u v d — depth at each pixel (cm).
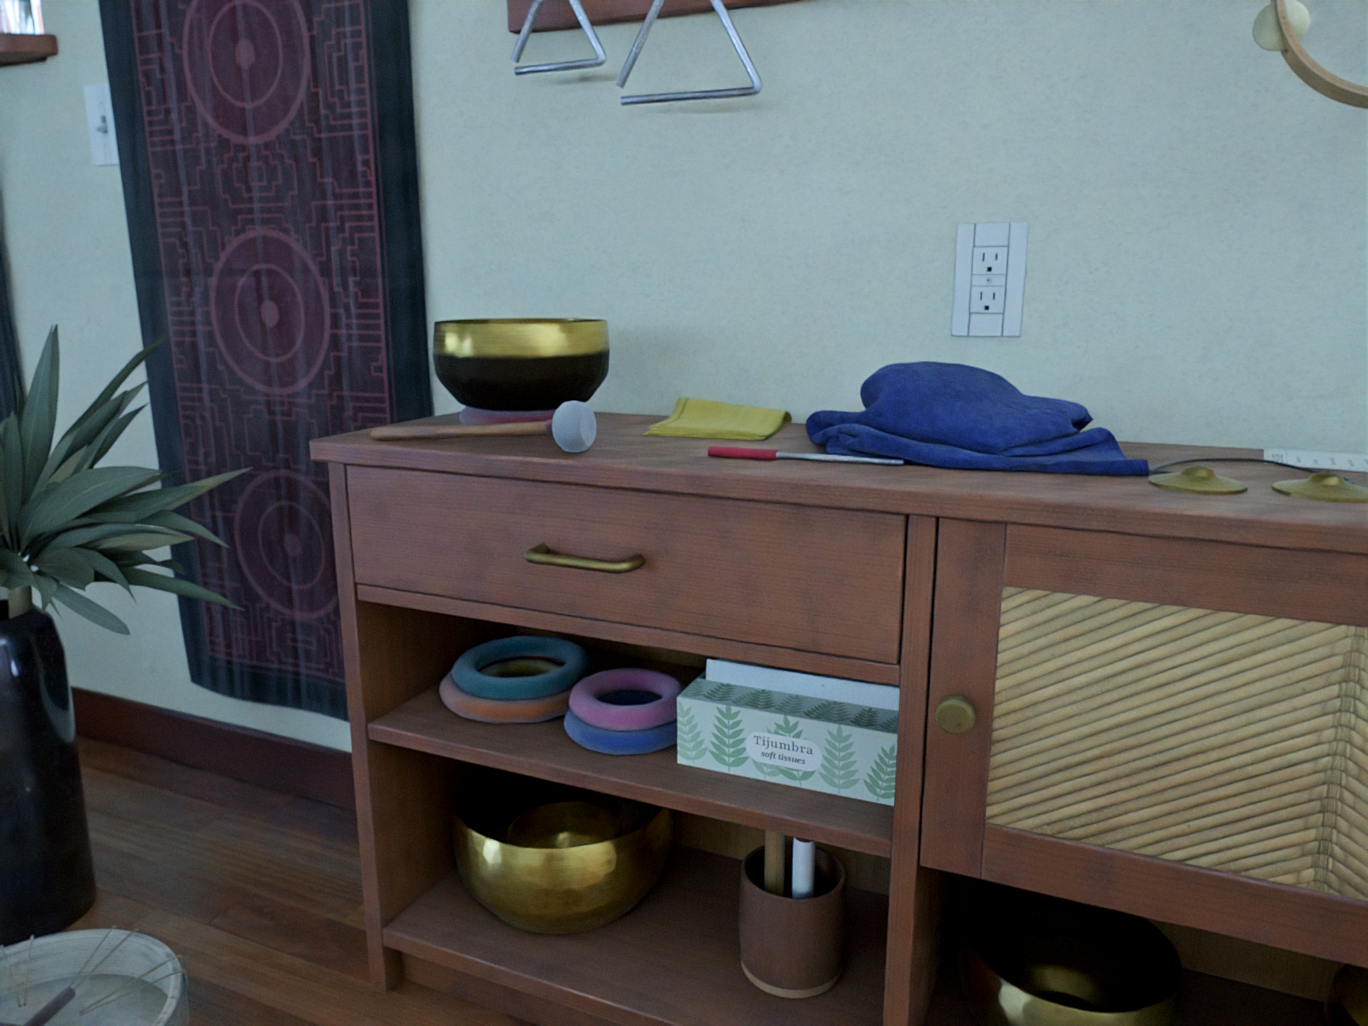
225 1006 112.1
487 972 106.7
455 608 98.4
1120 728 74.8
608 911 107.7
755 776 94.7
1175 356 96.0
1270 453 89.2
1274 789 71.3
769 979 100.8
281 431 143.5
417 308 129.8
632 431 104.7
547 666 116.5
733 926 112.4
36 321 162.9
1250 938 73.5
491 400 100.5
